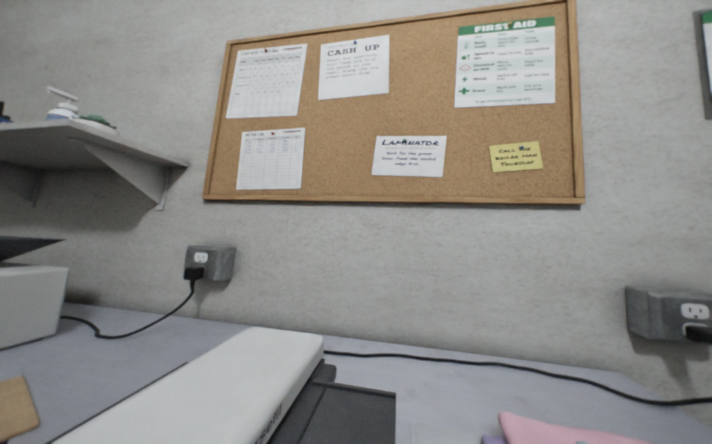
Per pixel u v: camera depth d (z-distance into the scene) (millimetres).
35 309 414
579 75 470
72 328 481
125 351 400
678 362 396
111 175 685
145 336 459
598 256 437
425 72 536
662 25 469
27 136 461
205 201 613
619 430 273
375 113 545
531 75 490
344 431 227
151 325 462
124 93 720
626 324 415
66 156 584
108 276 638
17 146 524
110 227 659
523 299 450
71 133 437
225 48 648
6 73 842
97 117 548
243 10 677
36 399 282
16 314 394
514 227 470
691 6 464
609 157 455
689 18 462
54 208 709
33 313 412
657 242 423
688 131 437
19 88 817
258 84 616
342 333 503
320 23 621
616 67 475
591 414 297
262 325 539
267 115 598
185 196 627
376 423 239
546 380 368
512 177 472
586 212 450
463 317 465
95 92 744
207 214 606
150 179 606
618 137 457
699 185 423
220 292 570
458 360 408
